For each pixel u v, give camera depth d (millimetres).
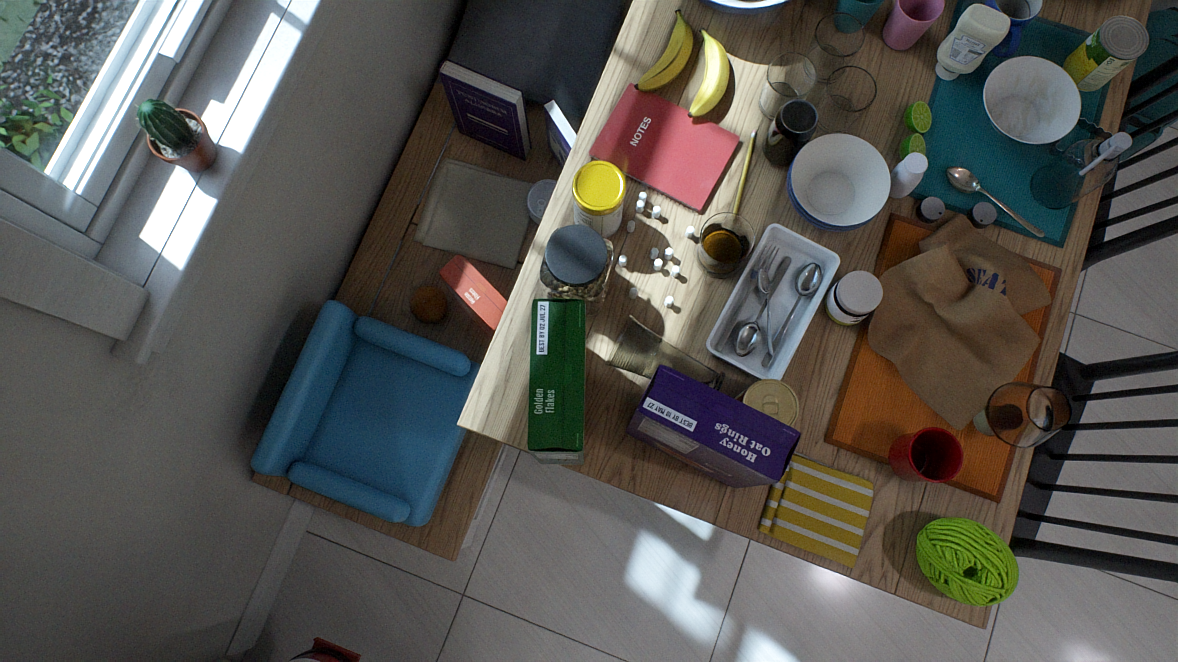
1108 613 1879
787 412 1124
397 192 1632
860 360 1245
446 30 1684
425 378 1460
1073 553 1322
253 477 1512
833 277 1277
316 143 1320
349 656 1438
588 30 1626
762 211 1302
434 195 1626
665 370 955
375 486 1420
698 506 1203
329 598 1896
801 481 1202
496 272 1595
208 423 1310
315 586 1902
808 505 1195
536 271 1282
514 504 1940
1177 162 2118
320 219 1435
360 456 1431
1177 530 1919
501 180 1632
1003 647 1865
